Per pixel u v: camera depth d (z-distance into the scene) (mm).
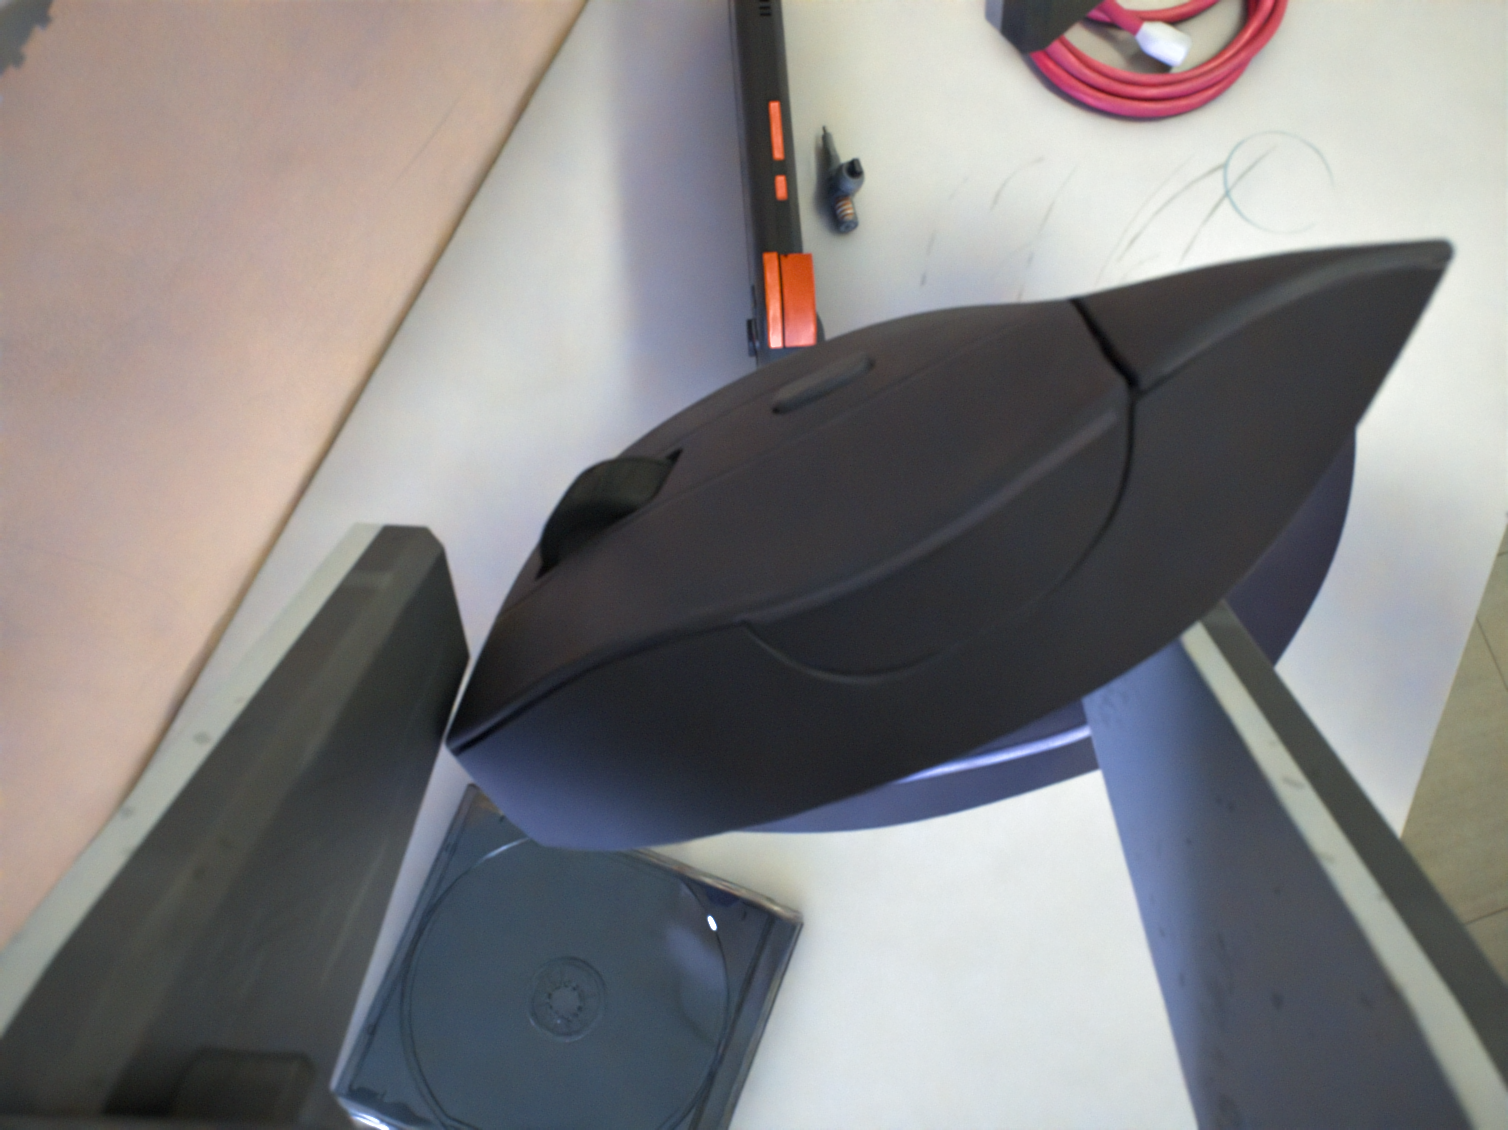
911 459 61
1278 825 65
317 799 67
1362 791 66
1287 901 64
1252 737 71
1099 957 352
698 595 65
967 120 405
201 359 289
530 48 390
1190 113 410
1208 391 53
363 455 371
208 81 246
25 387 235
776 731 67
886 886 353
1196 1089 75
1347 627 376
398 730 82
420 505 369
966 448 58
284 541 365
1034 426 55
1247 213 404
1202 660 79
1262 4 405
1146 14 409
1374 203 407
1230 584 64
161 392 279
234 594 363
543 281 386
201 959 54
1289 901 63
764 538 64
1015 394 58
